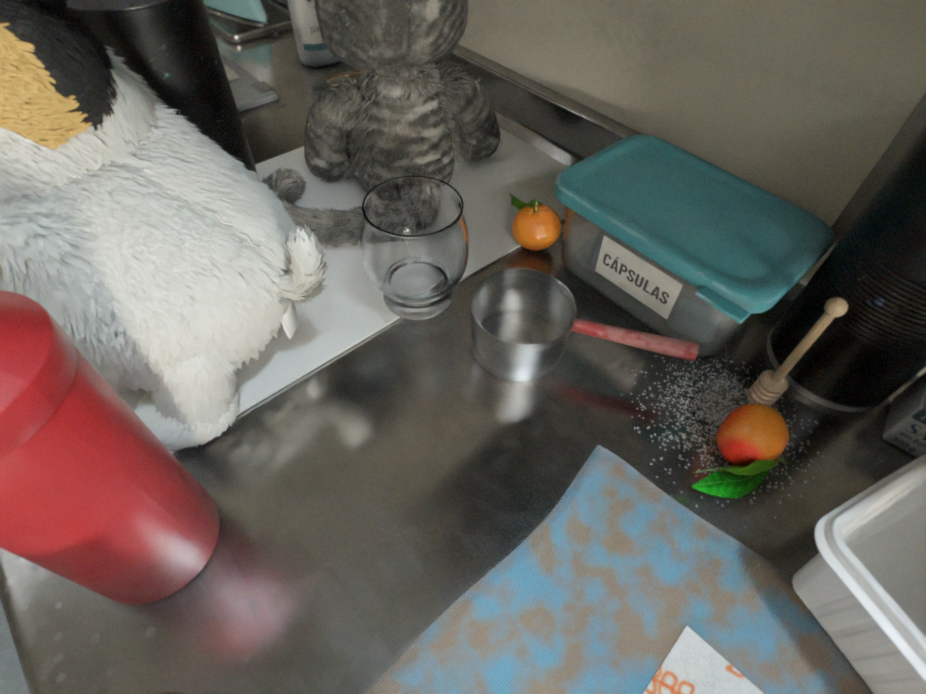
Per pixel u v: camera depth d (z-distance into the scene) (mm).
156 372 308
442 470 356
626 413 389
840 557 249
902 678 250
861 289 334
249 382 393
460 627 293
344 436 370
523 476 355
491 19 614
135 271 281
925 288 304
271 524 329
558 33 555
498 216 533
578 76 565
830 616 283
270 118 655
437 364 414
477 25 636
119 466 224
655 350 373
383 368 410
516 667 282
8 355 173
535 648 288
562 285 406
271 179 510
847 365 365
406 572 313
